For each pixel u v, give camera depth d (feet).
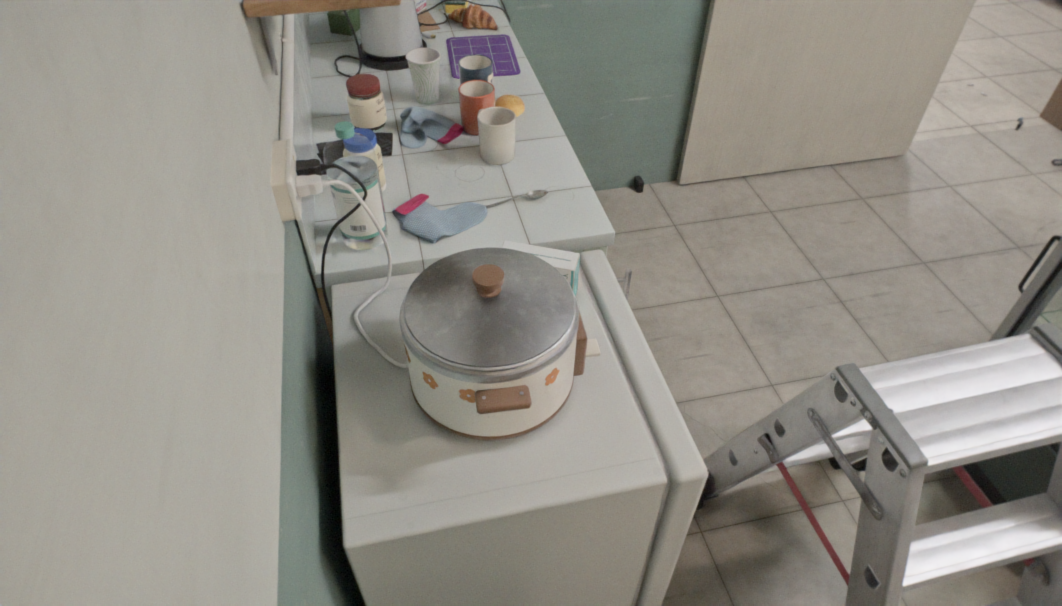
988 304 7.781
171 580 1.354
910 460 3.373
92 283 1.216
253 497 2.050
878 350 7.285
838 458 3.917
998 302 7.805
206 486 1.648
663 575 3.860
